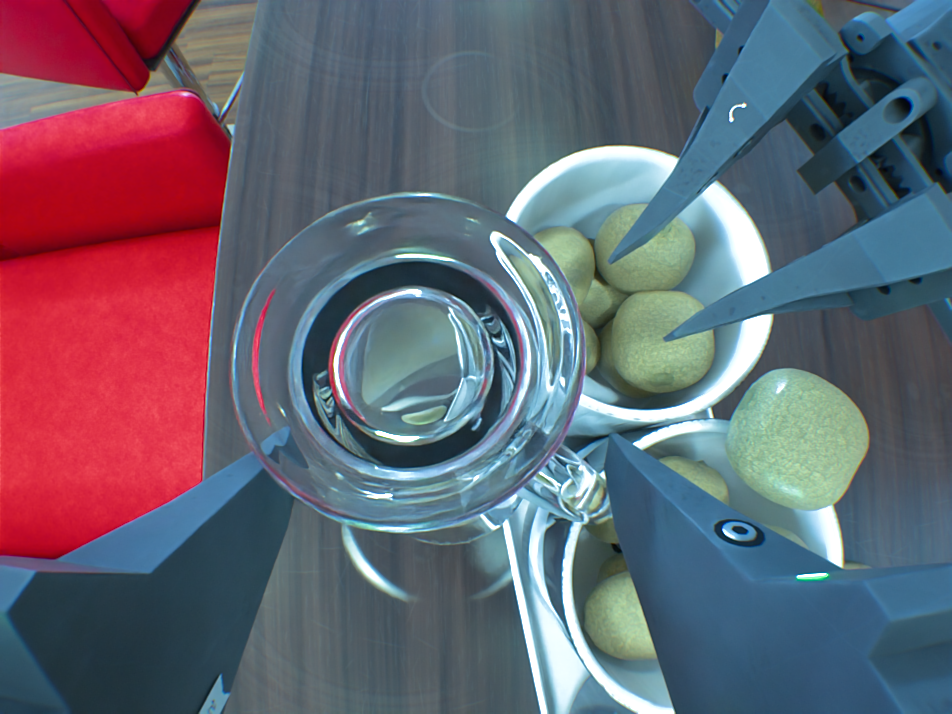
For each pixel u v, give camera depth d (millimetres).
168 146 428
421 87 370
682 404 210
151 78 1552
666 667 94
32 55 609
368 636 298
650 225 140
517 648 300
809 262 131
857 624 50
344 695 291
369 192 352
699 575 84
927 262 118
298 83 368
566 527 199
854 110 136
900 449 330
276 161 355
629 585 219
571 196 257
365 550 308
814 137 150
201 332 531
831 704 52
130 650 63
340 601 302
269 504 105
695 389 241
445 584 306
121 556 71
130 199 493
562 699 290
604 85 376
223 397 323
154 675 68
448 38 380
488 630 301
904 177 133
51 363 520
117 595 61
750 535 81
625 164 234
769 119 135
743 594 72
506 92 371
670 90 378
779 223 359
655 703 186
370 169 356
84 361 523
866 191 143
